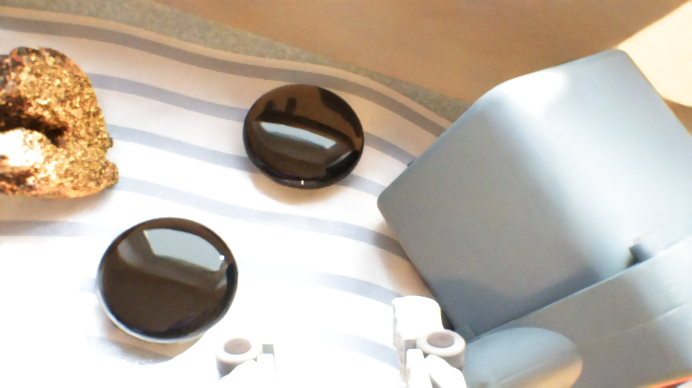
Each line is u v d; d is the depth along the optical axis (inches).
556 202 10.11
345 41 19.21
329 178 14.12
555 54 17.66
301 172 13.93
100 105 14.38
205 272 12.71
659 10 15.42
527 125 10.27
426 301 8.08
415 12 17.39
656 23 15.82
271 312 7.87
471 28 17.46
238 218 14.12
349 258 14.33
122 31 15.09
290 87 14.65
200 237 12.99
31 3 14.93
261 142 13.98
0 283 12.68
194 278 12.60
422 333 7.42
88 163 12.99
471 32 17.61
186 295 12.47
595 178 10.12
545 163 10.15
